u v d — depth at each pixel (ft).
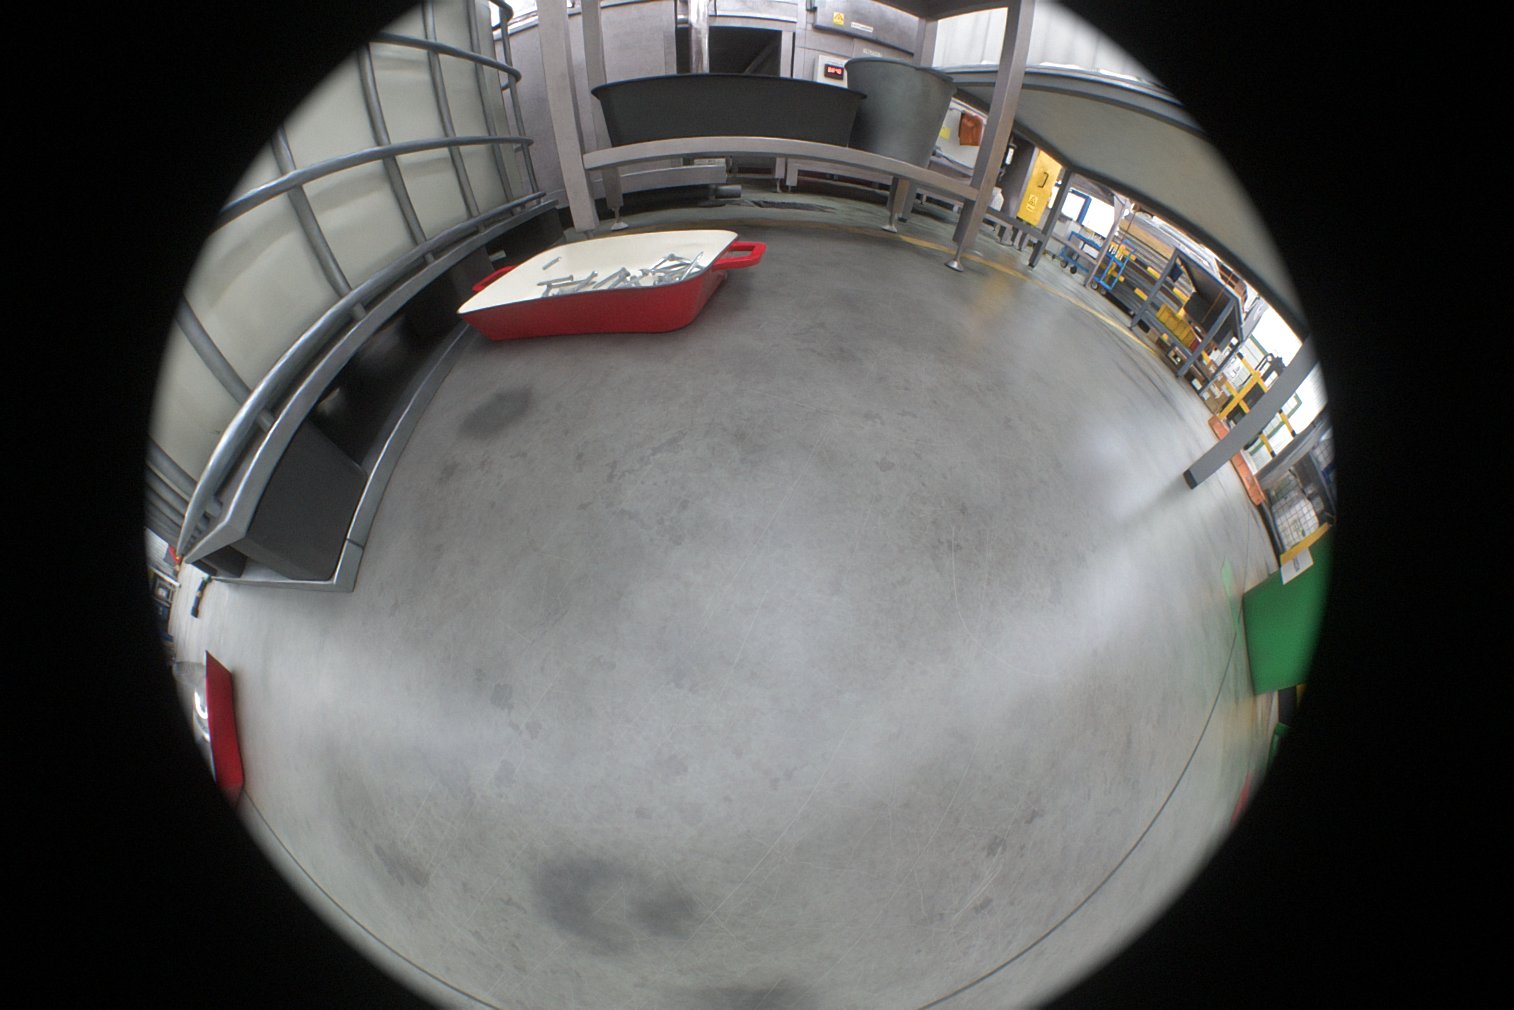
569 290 1.207
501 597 0.514
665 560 0.570
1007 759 0.342
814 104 0.868
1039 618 0.485
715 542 0.590
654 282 1.155
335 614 0.417
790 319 1.037
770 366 0.873
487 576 0.535
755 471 0.675
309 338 0.268
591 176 2.154
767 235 1.793
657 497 0.640
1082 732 0.326
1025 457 0.726
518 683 0.432
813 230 1.985
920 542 0.589
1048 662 0.431
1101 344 1.619
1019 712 0.388
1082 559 0.549
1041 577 0.534
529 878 0.221
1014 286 1.923
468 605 0.498
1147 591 0.468
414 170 0.405
